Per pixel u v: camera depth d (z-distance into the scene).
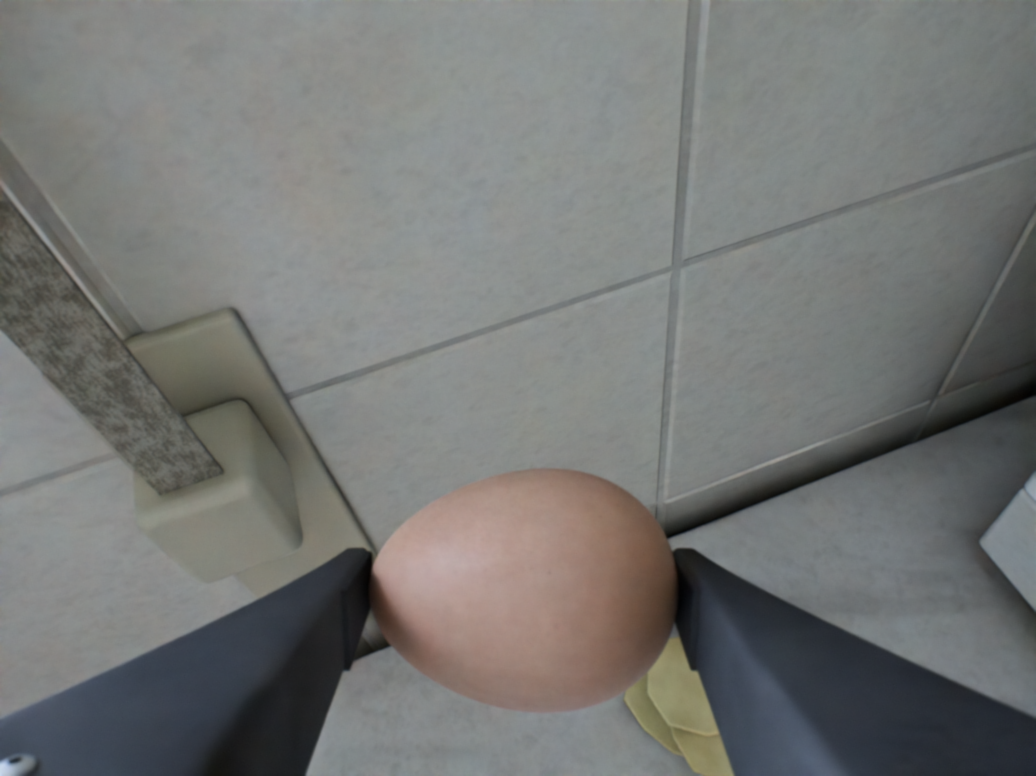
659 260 0.231
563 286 0.225
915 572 0.341
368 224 0.186
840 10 0.188
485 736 0.317
